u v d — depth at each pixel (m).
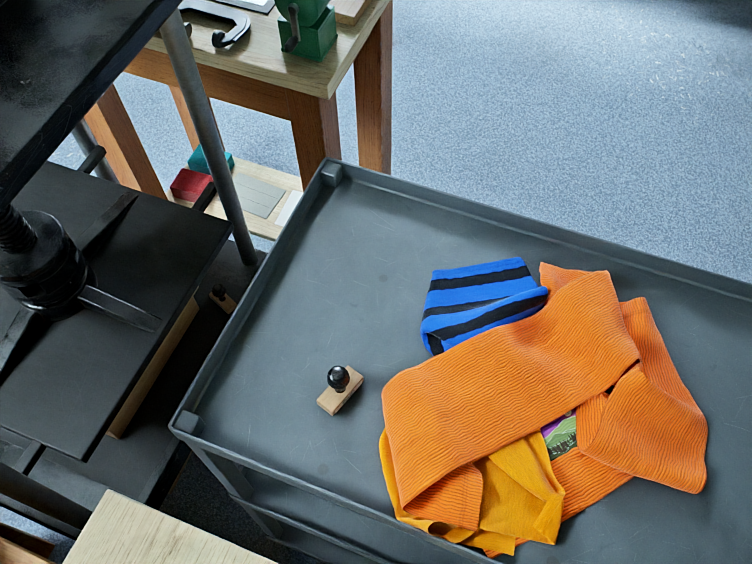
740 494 0.745
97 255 1.122
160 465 1.188
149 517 0.679
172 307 1.070
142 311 1.056
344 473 0.759
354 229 0.934
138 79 2.266
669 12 2.418
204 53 1.040
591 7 2.437
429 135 2.125
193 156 1.764
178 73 0.951
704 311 0.863
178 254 1.122
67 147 2.111
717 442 0.775
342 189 0.971
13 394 0.996
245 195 1.750
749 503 0.740
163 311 1.066
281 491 1.077
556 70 2.271
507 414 0.772
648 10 2.425
